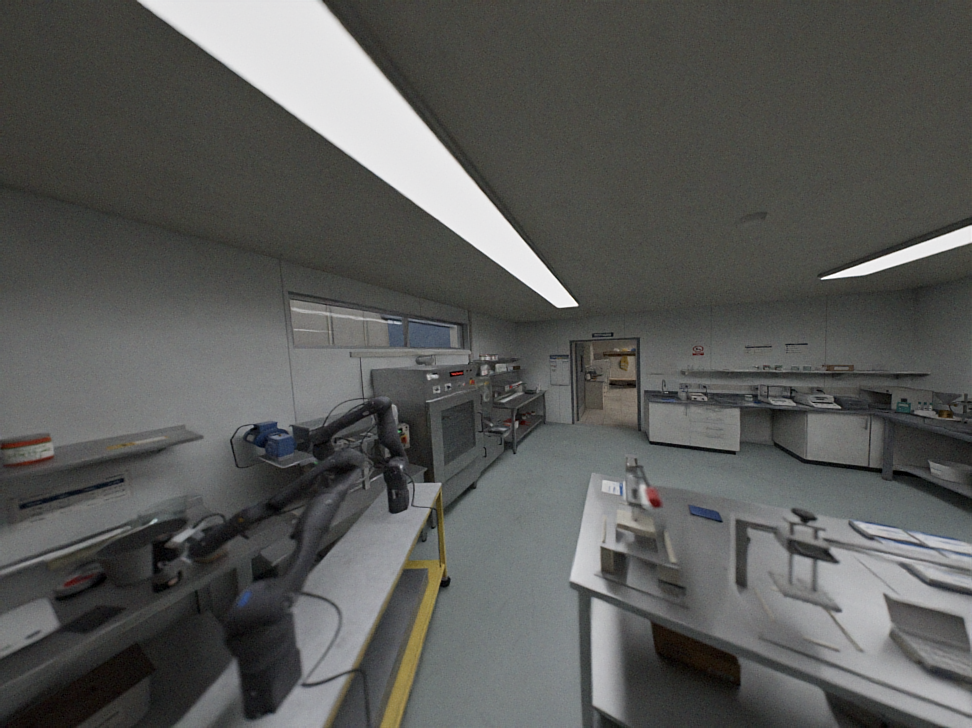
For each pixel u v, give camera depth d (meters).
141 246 1.038
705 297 2.858
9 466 0.749
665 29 0.455
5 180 0.784
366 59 0.455
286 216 1.021
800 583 0.647
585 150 0.724
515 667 1.024
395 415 1.723
